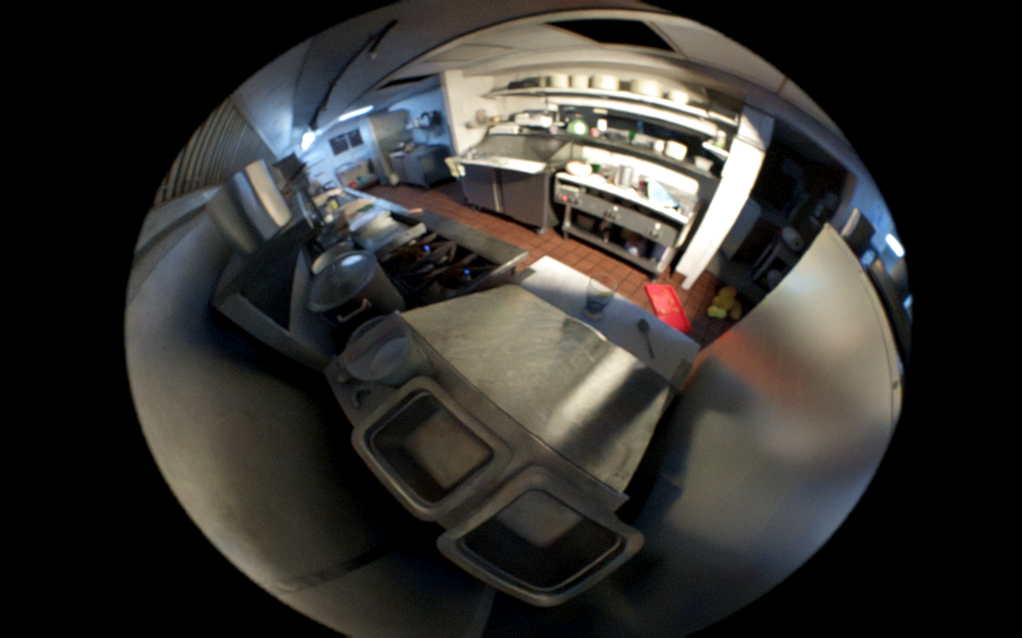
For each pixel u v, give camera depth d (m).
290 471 0.234
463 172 2.033
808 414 0.110
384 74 0.421
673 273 1.947
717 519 0.122
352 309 0.536
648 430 0.422
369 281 0.546
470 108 1.728
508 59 0.886
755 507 0.090
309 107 0.554
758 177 1.810
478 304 0.647
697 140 2.129
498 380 0.445
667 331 0.702
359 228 1.096
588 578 0.116
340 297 0.505
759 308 0.403
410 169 3.149
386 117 2.471
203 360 0.168
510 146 1.822
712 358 0.548
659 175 1.603
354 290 0.513
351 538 0.198
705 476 0.219
